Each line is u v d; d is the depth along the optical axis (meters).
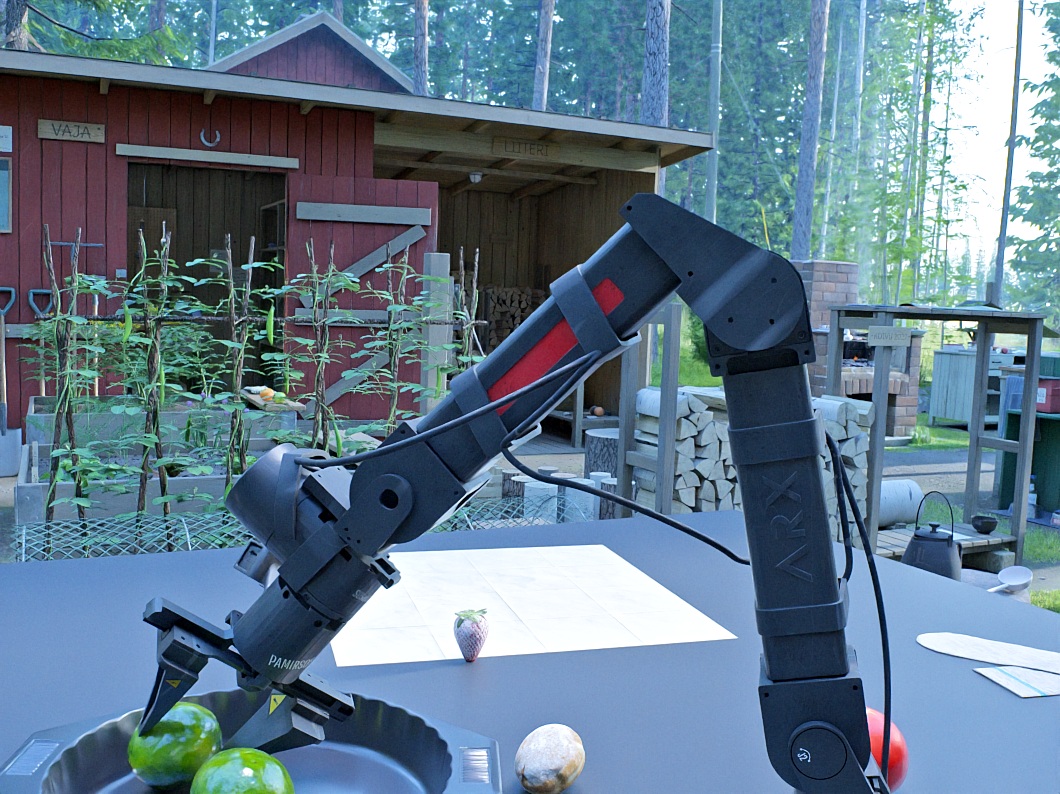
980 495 6.528
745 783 0.749
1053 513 5.651
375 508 0.627
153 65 5.826
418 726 0.737
